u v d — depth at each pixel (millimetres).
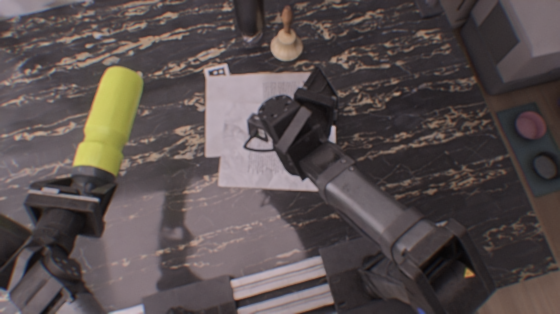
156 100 1036
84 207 585
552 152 1849
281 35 1031
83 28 1098
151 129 1012
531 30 1628
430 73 1066
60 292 463
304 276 871
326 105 700
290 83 1052
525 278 912
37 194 588
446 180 979
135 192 964
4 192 961
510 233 942
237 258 921
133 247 926
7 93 1039
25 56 1071
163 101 1035
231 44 1087
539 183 1847
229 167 984
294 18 1113
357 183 564
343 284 852
